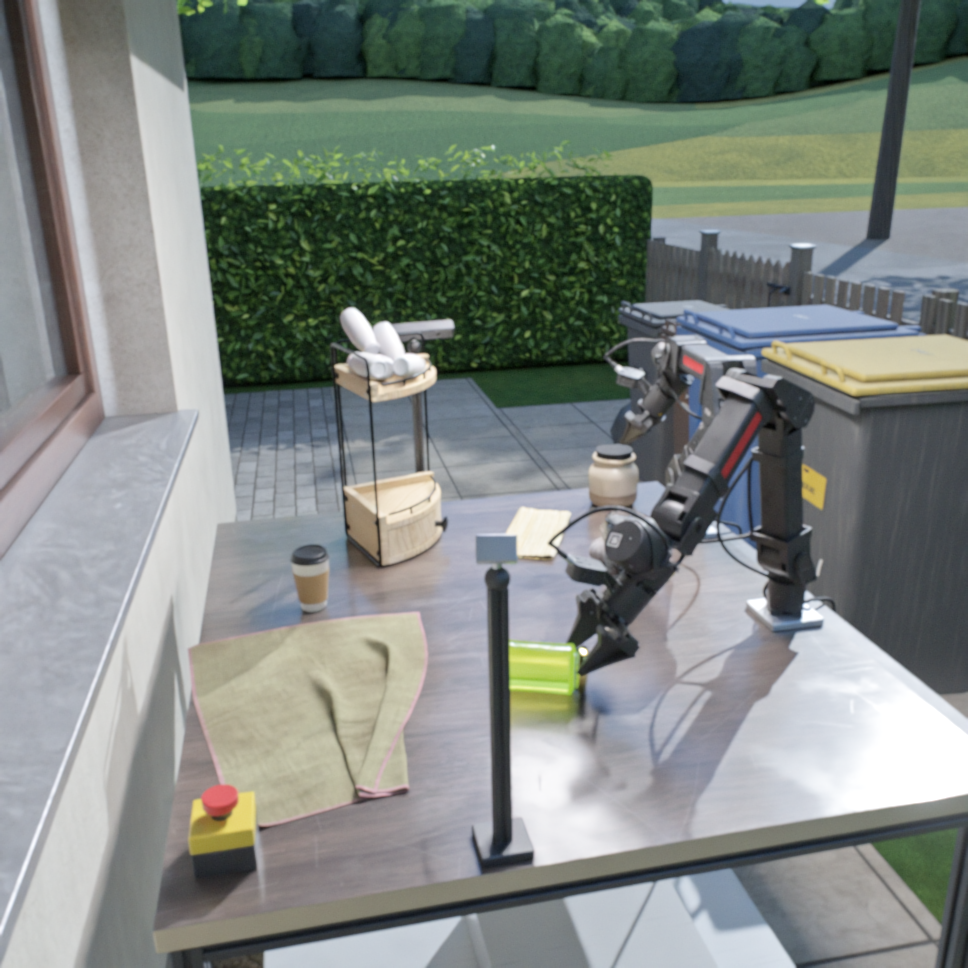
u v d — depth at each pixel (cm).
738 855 110.8
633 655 127.7
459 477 504.3
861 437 254.7
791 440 140.7
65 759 94.3
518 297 738.0
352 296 713.2
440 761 121.2
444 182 704.2
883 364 262.4
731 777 116.6
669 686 137.0
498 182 710.7
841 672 139.5
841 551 269.6
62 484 177.2
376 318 722.0
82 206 210.0
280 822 110.4
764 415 134.7
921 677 287.4
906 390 248.5
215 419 314.7
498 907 104.9
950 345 285.6
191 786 117.5
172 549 201.0
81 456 194.4
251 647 150.9
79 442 198.2
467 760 121.2
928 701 132.1
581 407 640.1
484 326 740.2
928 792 113.0
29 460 167.1
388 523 177.3
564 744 124.0
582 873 104.5
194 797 115.4
